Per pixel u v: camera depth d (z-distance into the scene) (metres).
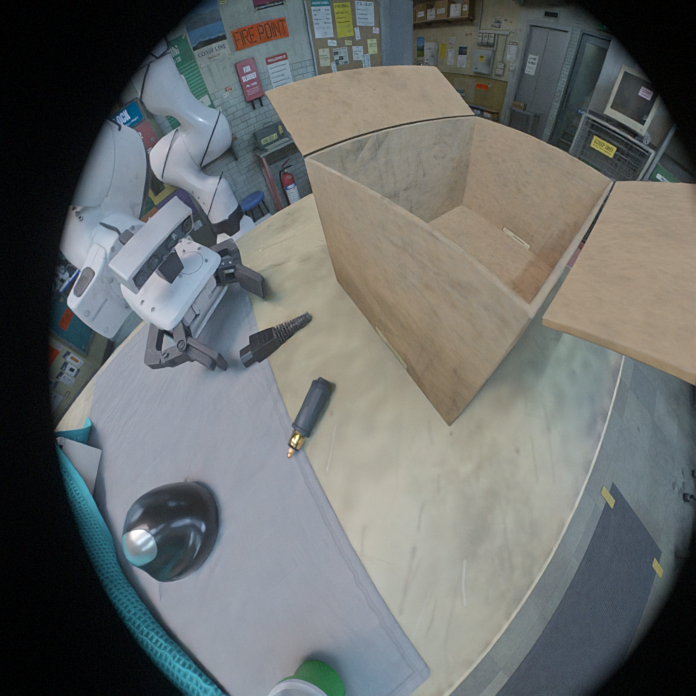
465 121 0.214
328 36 1.192
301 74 1.313
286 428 0.173
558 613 0.582
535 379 0.181
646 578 0.520
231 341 0.223
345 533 0.136
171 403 0.187
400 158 0.200
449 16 2.444
